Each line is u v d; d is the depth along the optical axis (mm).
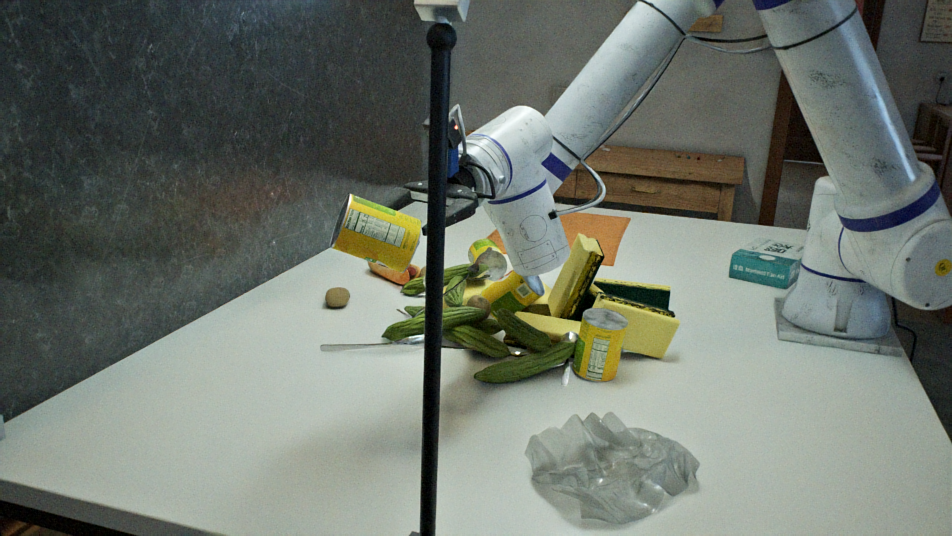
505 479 1058
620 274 1938
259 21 1626
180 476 1035
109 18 1239
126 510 962
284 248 1840
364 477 1050
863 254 1387
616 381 1360
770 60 3693
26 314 1160
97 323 1299
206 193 1532
